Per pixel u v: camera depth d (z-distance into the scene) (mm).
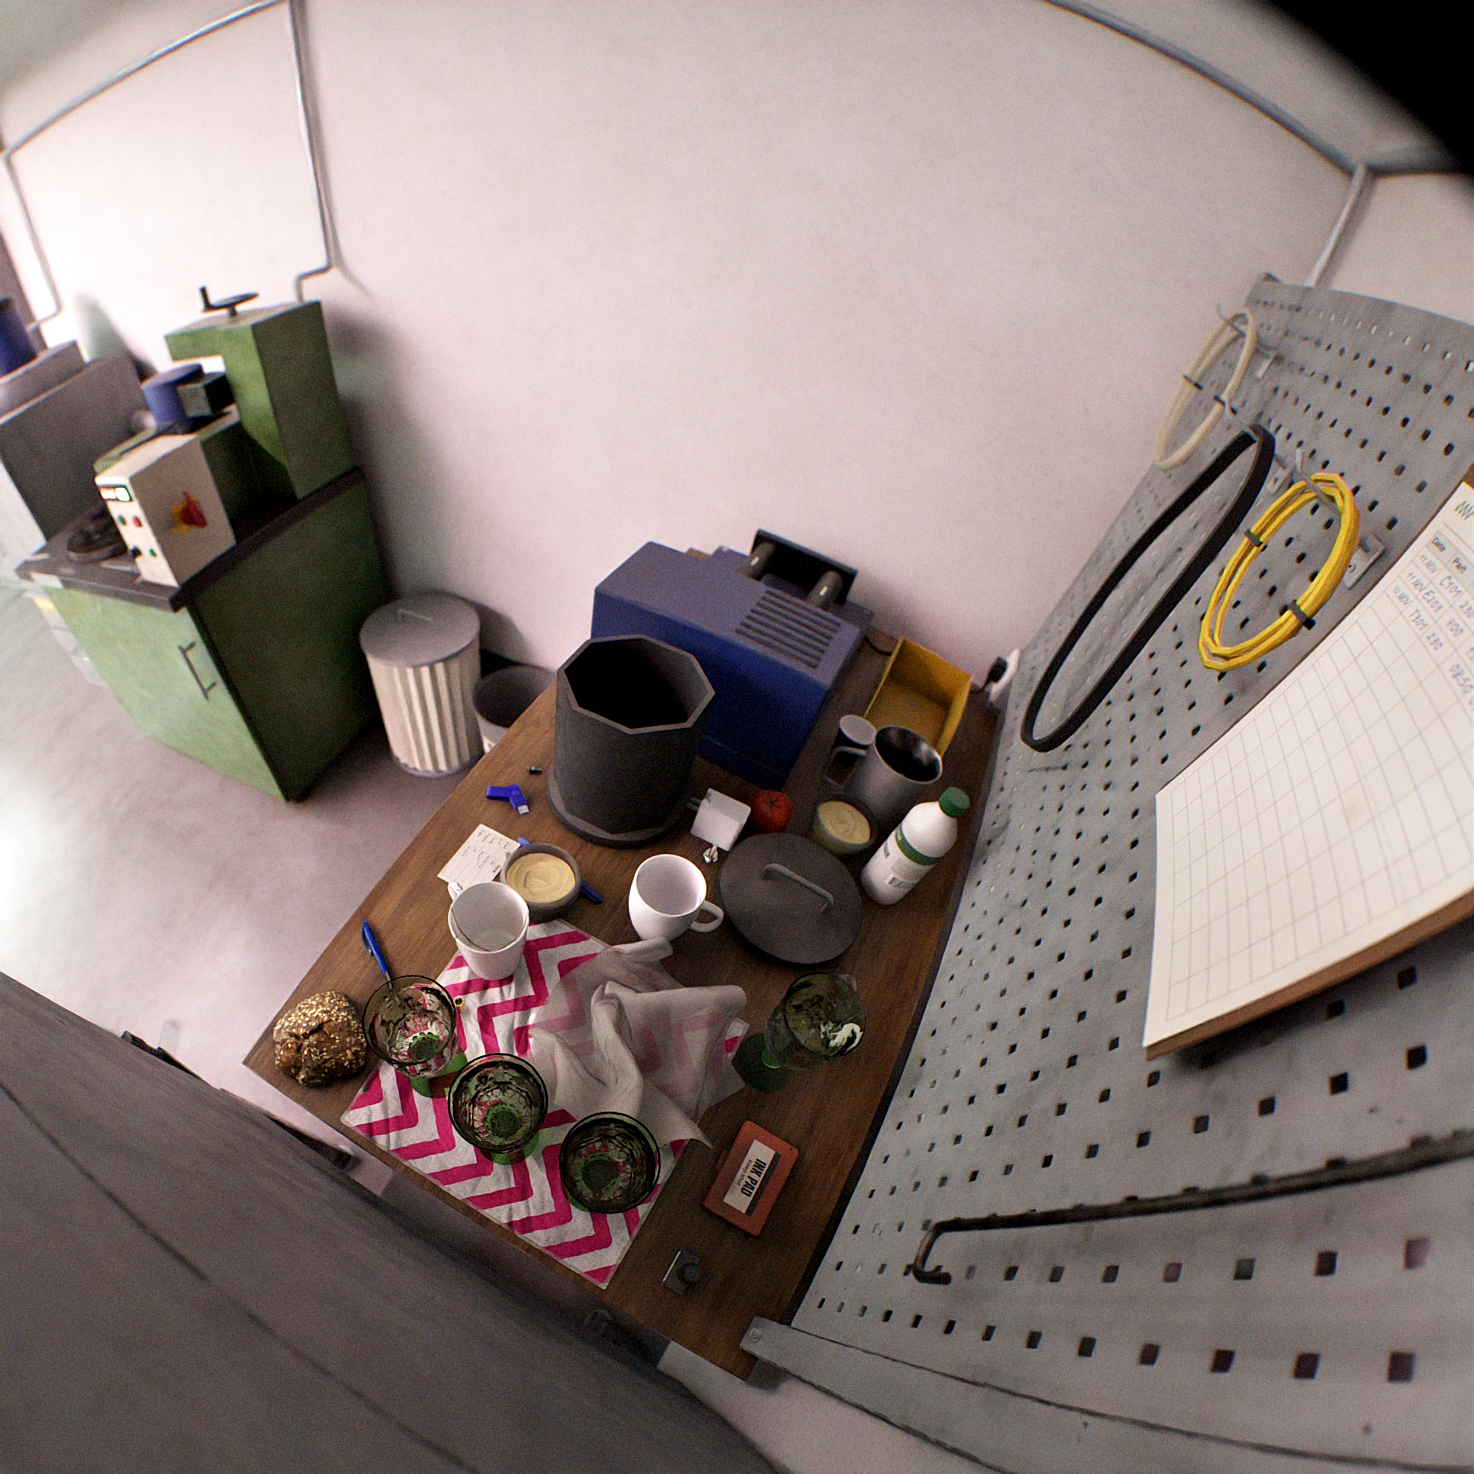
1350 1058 128
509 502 1151
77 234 515
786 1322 720
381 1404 178
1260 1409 114
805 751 856
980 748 880
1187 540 315
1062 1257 261
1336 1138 126
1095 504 548
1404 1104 97
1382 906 105
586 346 740
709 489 925
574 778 718
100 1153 221
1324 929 135
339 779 1823
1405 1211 86
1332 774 135
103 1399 93
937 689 878
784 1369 496
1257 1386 120
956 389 529
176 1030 1581
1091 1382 199
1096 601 441
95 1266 137
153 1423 97
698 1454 366
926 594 881
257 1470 105
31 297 703
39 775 1874
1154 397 339
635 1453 290
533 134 346
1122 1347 193
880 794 735
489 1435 206
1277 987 156
